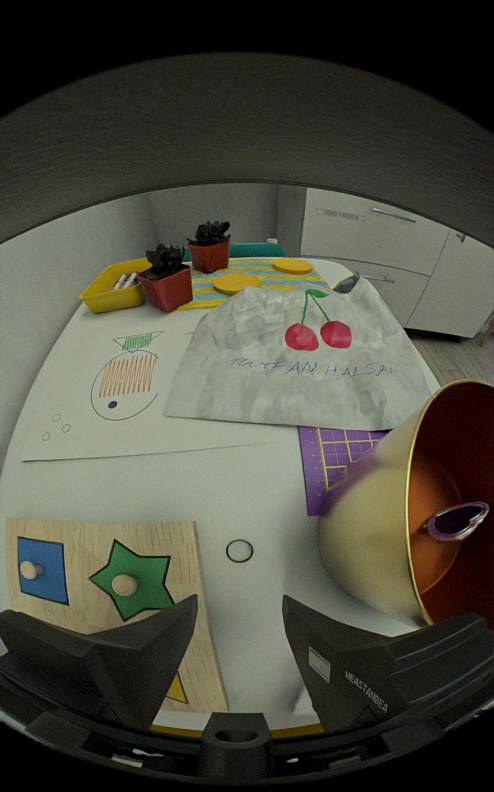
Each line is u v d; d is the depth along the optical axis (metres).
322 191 0.436
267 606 0.143
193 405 0.235
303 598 0.145
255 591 0.151
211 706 0.076
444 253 0.545
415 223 0.469
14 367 0.249
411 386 0.229
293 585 0.152
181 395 0.242
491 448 0.127
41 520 0.164
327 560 0.146
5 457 0.227
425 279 0.682
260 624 0.135
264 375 0.246
